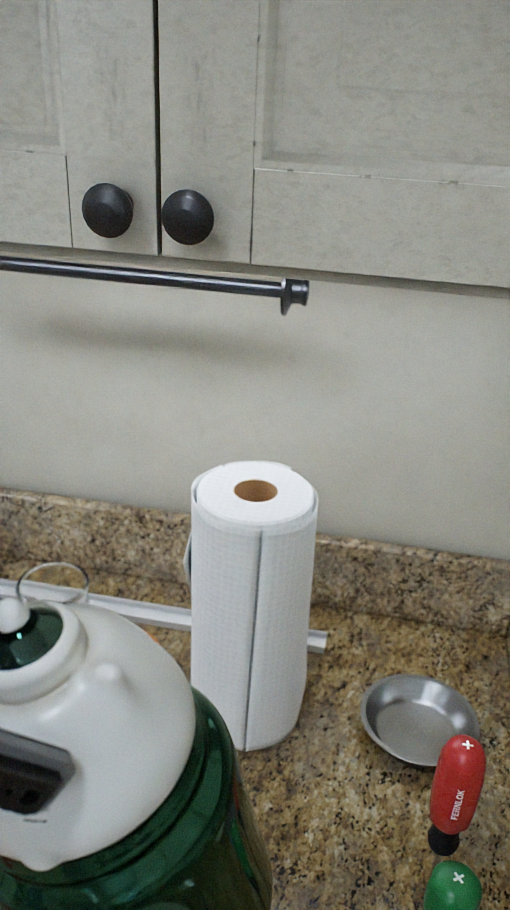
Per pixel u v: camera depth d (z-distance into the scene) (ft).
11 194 1.601
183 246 1.581
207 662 2.437
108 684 0.886
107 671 0.885
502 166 1.418
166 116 1.468
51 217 1.608
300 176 1.472
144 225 1.576
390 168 1.441
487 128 1.386
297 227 1.518
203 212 1.451
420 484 2.949
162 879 0.945
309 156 1.470
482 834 2.332
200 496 2.248
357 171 1.451
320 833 2.313
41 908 0.938
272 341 2.793
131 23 1.404
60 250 1.708
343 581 3.154
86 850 0.897
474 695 2.833
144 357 2.925
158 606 3.158
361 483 2.997
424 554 3.029
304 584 2.332
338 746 2.602
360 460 2.951
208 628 2.367
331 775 2.498
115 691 0.891
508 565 2.987
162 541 3.241
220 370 2.888
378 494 3.005
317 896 2.142
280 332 2.771
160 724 0.941
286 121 1.453
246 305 2.749
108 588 3.292
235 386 2.907
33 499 3.274
